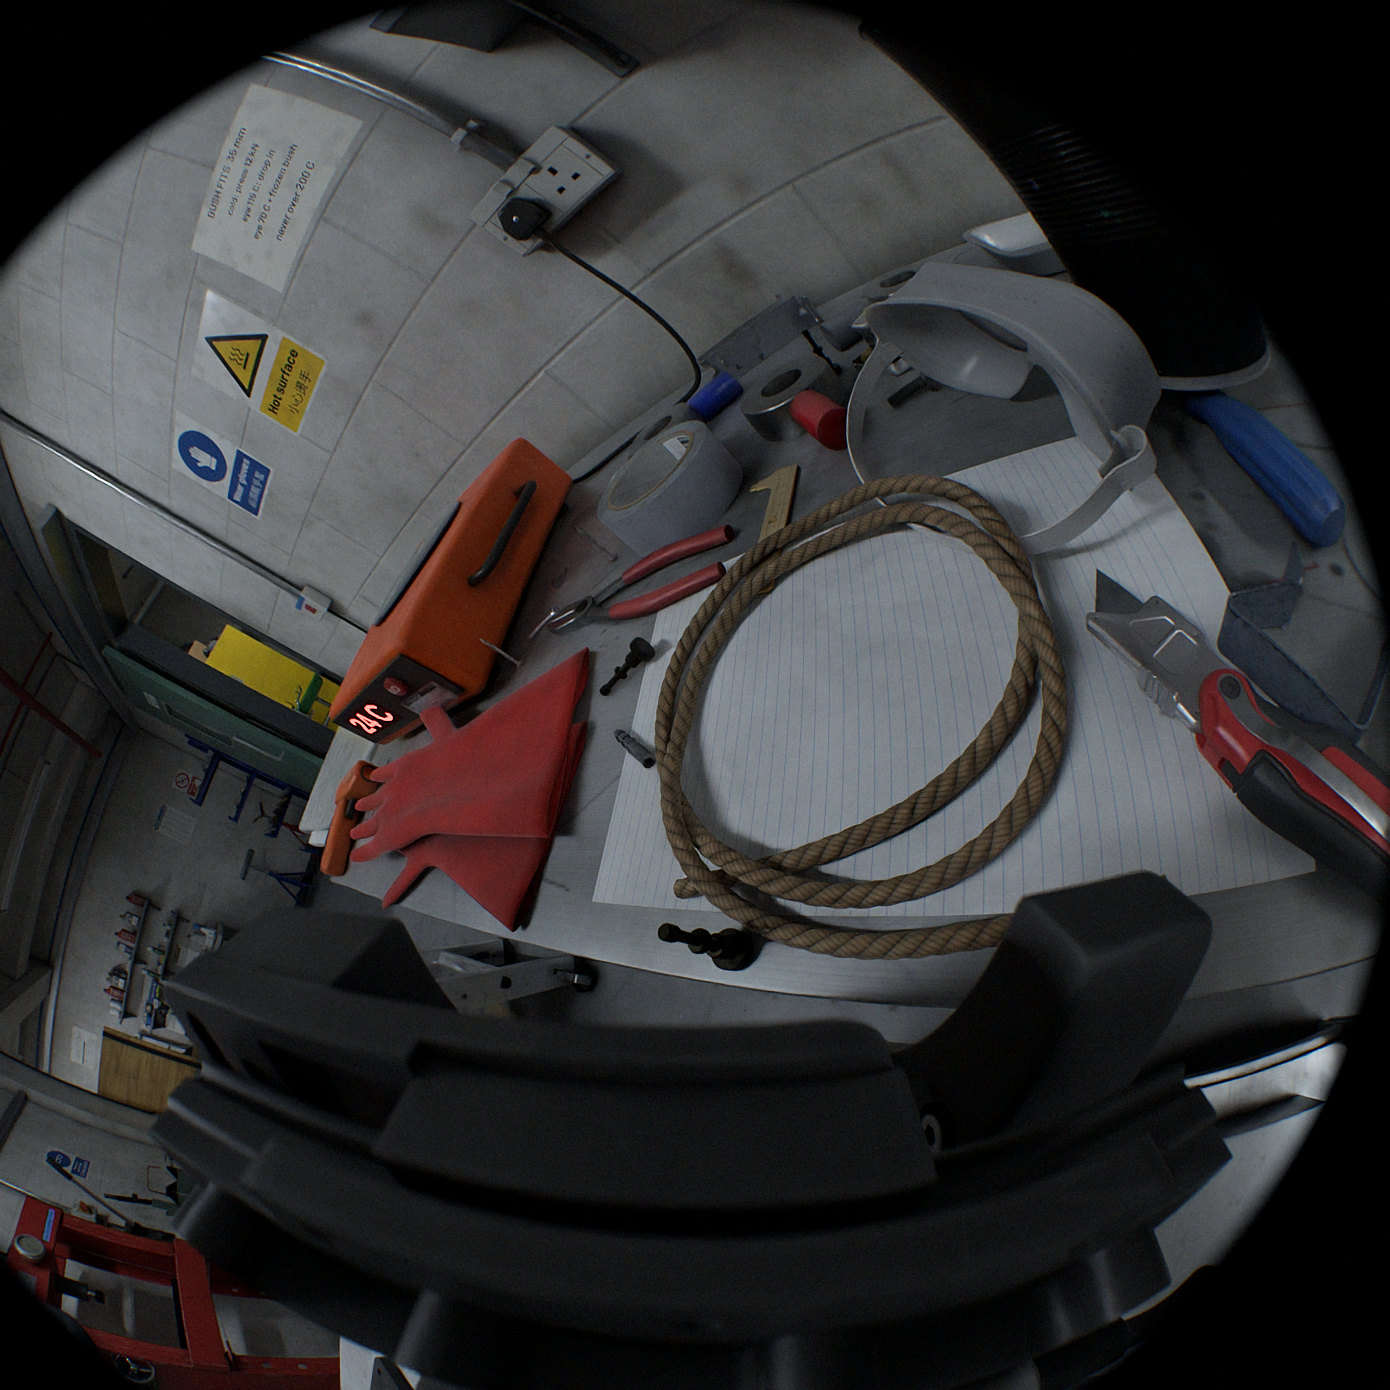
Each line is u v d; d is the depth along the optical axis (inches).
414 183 10.80
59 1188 27.09
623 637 13.31
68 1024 96.67
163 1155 59.69
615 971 52.16
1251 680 2.55
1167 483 3.74
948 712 6.05
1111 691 4.24
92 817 123.03
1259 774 2.05
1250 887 2.16
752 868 6.70
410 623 15.82
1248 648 2.40
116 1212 25.69
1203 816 2.89
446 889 14.58
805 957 6.22
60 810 98.22
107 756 130.30
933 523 6.41
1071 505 5.19
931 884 5.09
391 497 31.16
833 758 7.22
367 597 43.51
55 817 94.99
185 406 22.04
